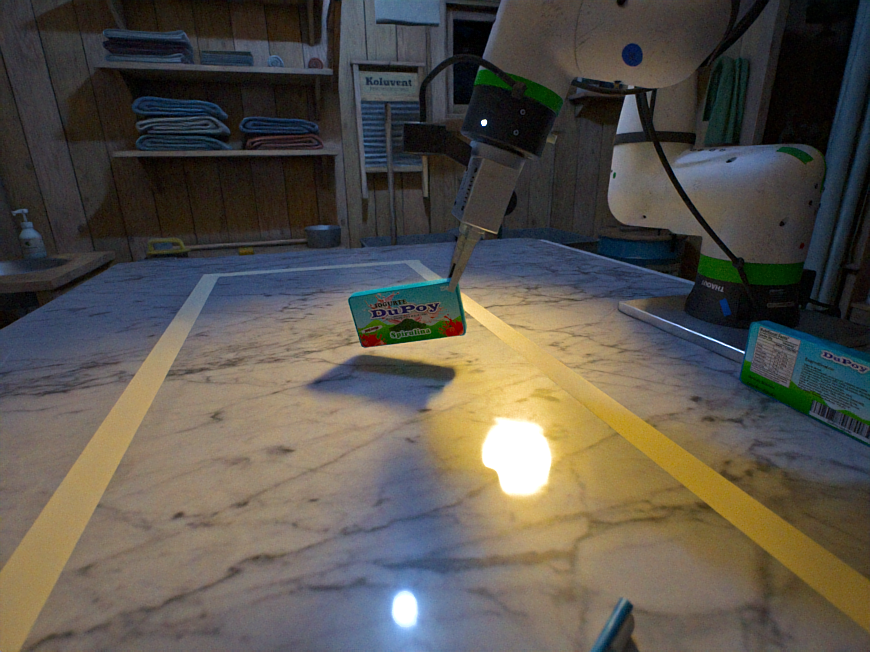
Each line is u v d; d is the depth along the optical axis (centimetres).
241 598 29.1
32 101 186.5
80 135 194.1
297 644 26.2
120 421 49.7
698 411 49.8
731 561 31.1
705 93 223.1
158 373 61.3
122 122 196.5
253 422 49.1
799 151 62.4
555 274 112.1
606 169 262.9
